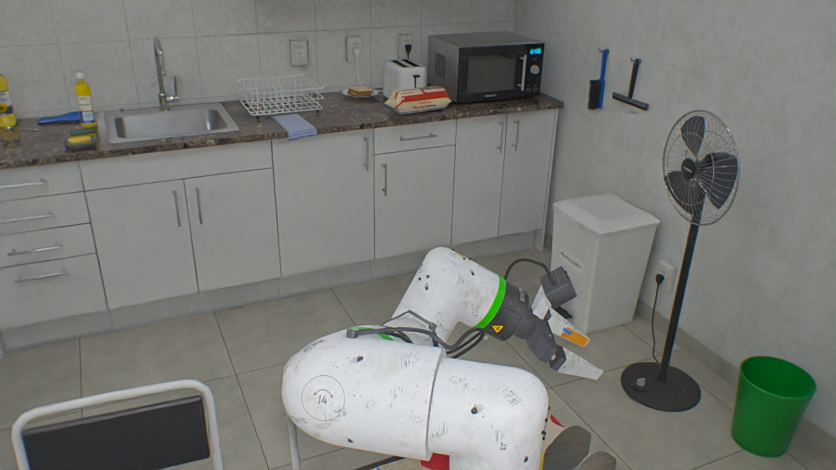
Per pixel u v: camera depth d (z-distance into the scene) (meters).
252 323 3.330
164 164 2.973
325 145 3.246
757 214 2.724
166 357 3.071
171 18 3.283
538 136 3.738
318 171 3.285
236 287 3.427
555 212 3.314
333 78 3.733
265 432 2.657
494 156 3.671
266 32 3.490
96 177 2.879
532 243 4.121
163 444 1.624
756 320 2.812
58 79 3.190
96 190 2.900
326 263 3.509
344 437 0.755
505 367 0.765
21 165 2.707
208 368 3.007
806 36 2.416
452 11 3.861
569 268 3.301
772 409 2.486
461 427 0.724
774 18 2.517
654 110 3.142
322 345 0.777
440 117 3.394
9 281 2.904
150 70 3.337
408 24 3.785
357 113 3.381
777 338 2.733
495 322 1.196
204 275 3.259
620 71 3.304
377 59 3.793
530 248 4.118
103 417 1.560
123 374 2.956
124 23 3.209
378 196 3.477
